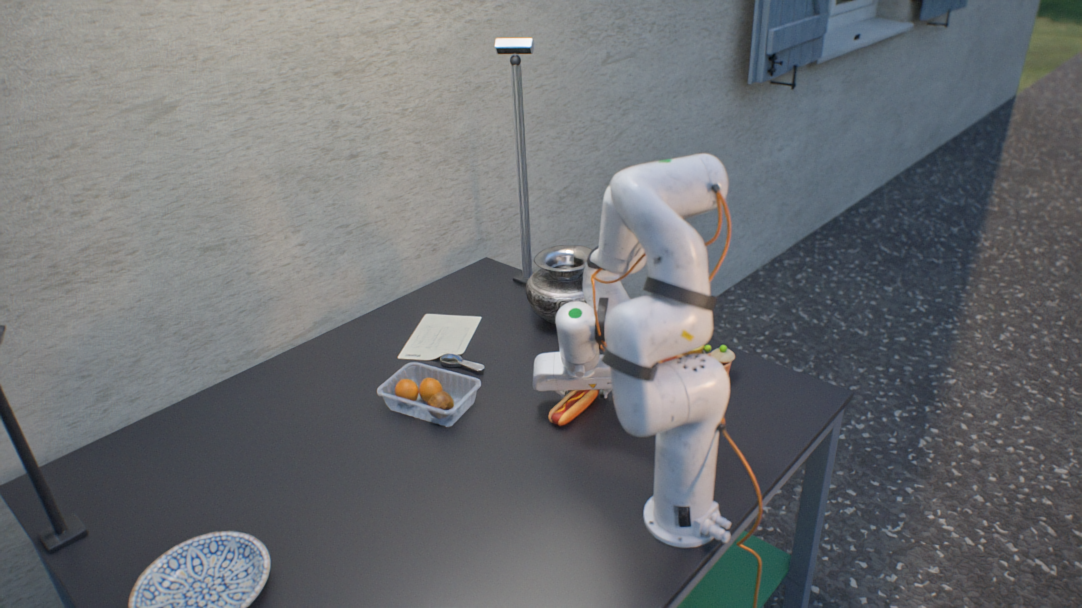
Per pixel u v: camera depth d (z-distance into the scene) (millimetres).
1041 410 2650
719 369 1101
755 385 1580
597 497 1306
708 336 1077
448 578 1163
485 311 1914
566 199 2474
